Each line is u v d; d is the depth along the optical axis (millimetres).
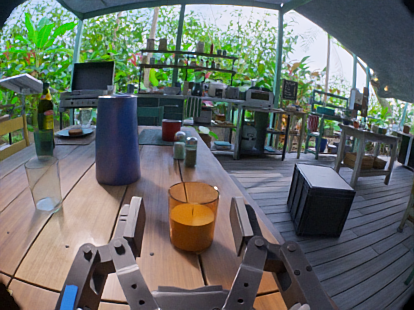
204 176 594
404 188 2582
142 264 257
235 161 3336
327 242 1440
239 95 3407
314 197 1439
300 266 100
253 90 3190
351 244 1382
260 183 2561
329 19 3103
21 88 2532
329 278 1069
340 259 1227
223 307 77
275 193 2310
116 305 182
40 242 238
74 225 305
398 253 1148
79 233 289
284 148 3529
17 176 419
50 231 271
